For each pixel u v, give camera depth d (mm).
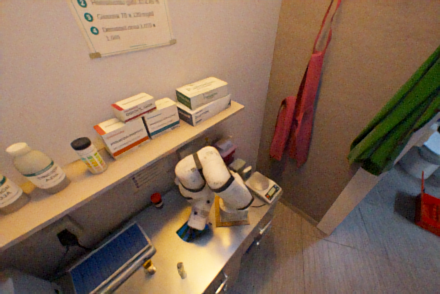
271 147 1492
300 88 1148
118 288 703
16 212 470
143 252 750
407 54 803
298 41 1071
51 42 454
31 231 440
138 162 601
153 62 653
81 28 479
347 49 932
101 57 536
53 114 516
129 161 604
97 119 602
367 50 883
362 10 832
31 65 447
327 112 1155
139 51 603
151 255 772
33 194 510
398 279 1459
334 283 1431
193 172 595
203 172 582
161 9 595
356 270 1497
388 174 2266
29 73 451
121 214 866
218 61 883
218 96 799
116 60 567
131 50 584
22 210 474
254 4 890
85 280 657
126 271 703
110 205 796
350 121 1086
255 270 1490
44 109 498
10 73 430
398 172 2291
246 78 1117
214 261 767
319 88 1118
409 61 809
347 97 1036
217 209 937
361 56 908
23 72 443
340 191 1375
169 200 990
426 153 2022
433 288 1415
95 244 834
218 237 841
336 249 1612
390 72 866
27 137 500
